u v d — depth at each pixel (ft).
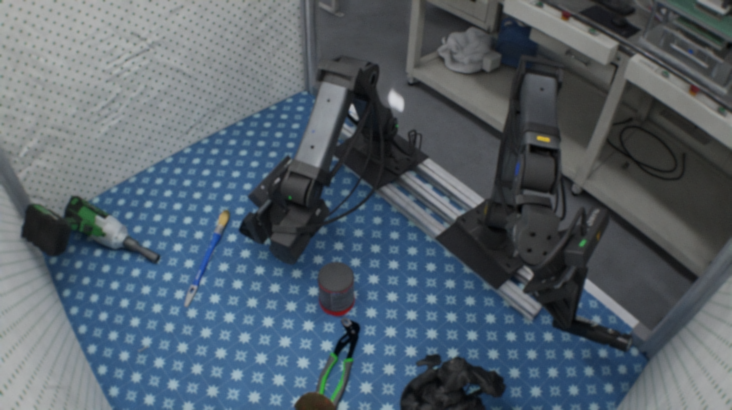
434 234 3.778
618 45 5.687
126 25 3.329
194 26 3.776
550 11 6.001
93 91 3.451
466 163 8.080
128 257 3.608
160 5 3.435
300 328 3.283
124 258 3.599
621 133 8.084
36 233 2.927
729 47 5.184
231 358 3.103
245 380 3.003
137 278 3.483
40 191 3.555
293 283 3.527
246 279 3.533
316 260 3.672
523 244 2.115
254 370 3.055
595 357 3.143
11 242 2.566
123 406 2.792
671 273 6.613
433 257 3.721
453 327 3.319
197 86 4.170
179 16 3.618
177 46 3.779
